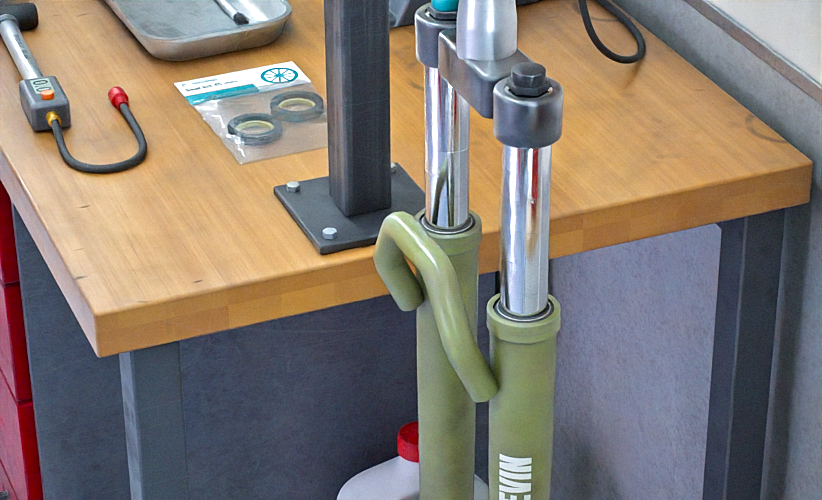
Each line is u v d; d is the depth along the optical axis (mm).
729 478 2007
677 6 2059
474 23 1434
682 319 2179
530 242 1448
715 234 2078
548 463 1540
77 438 2293
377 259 1577
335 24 1678
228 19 2103
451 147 1548
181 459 1757
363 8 1667
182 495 1774
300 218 1749
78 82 1987
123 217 1768
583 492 2504
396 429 2453
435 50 1505
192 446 2355
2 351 2281
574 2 2137
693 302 2149
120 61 2025
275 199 1793
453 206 1572
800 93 1882
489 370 1497
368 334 2378
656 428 2287
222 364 2321
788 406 2012
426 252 1487
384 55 1693
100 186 1814
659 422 2277
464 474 1685
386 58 1695
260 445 2390
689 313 2162
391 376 2416
